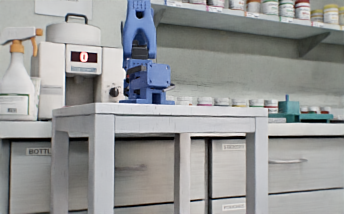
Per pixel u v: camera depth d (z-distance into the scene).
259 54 1.869
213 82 1.759
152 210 0.959
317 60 2.020
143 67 0.790
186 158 0.924
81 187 0.890
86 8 1.528
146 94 0.730
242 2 1.579
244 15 1.547
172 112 0.605
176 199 0.924
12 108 0.906
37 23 1.454
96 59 1.105
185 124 0.617
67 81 1.178
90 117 0.566
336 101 2.065
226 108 0.653
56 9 1.481
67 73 1.097
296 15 1.734
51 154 0.805
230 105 1.792
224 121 0.652
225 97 1.782
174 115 0.615
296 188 1.147
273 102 1.712
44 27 1.464
